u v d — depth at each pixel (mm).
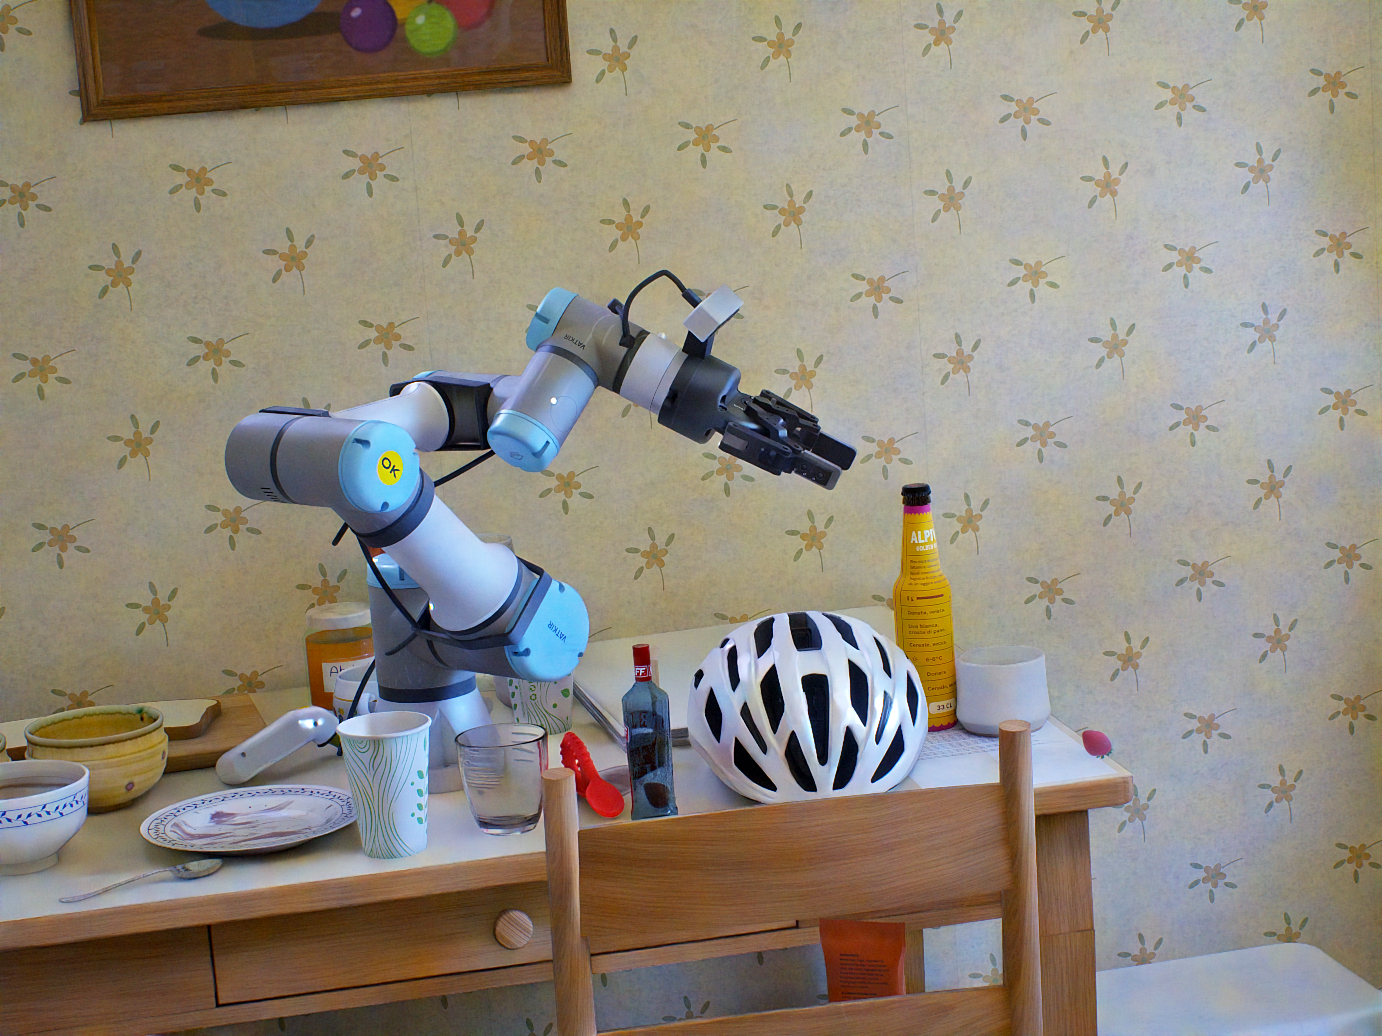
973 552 3300
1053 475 3303
